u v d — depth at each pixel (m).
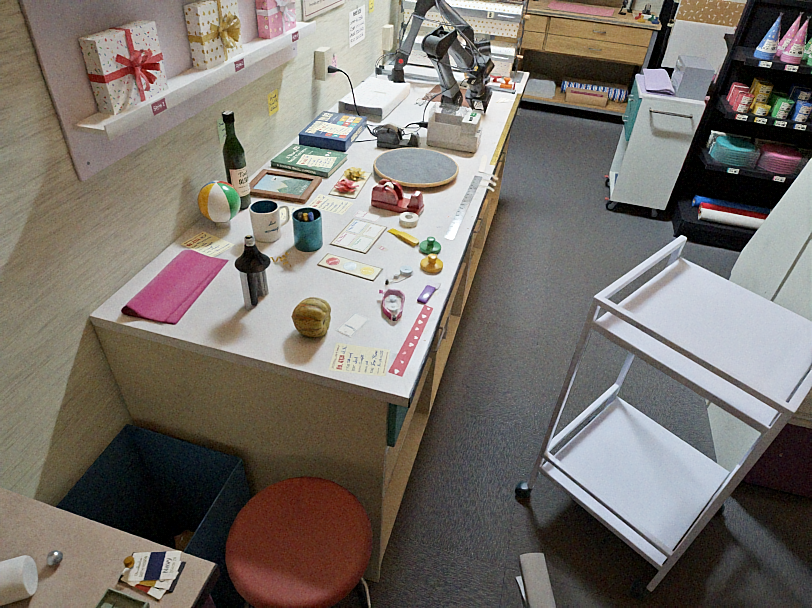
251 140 1.822
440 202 1.790
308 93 2.167
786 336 1.423
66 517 0.894
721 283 1.593
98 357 1.336
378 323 1.305
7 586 0.752
